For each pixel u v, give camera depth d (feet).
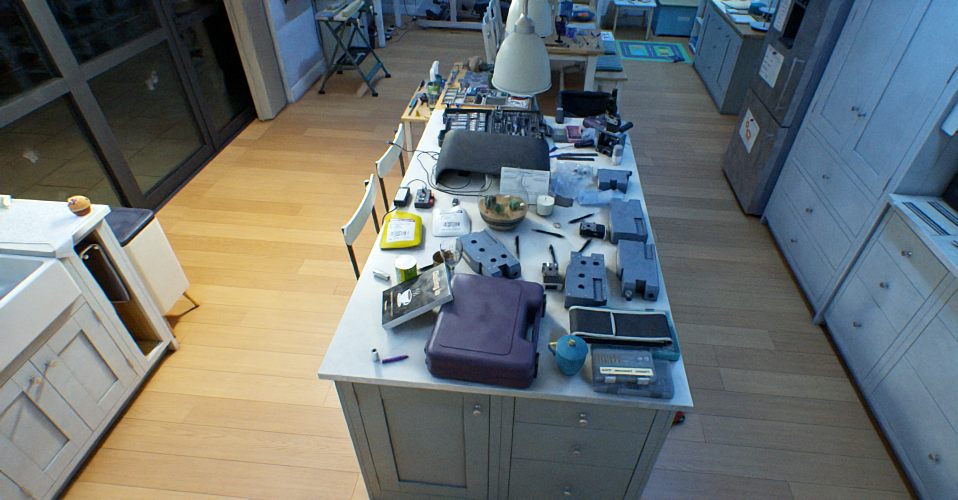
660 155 14.619
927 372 6.965
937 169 7.469
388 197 12.629
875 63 8.398
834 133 9.408
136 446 7.472
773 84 11.254
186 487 7.030
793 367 8.871
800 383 8.615
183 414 7.890
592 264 6.032
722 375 8.702
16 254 6.358
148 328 8.290
